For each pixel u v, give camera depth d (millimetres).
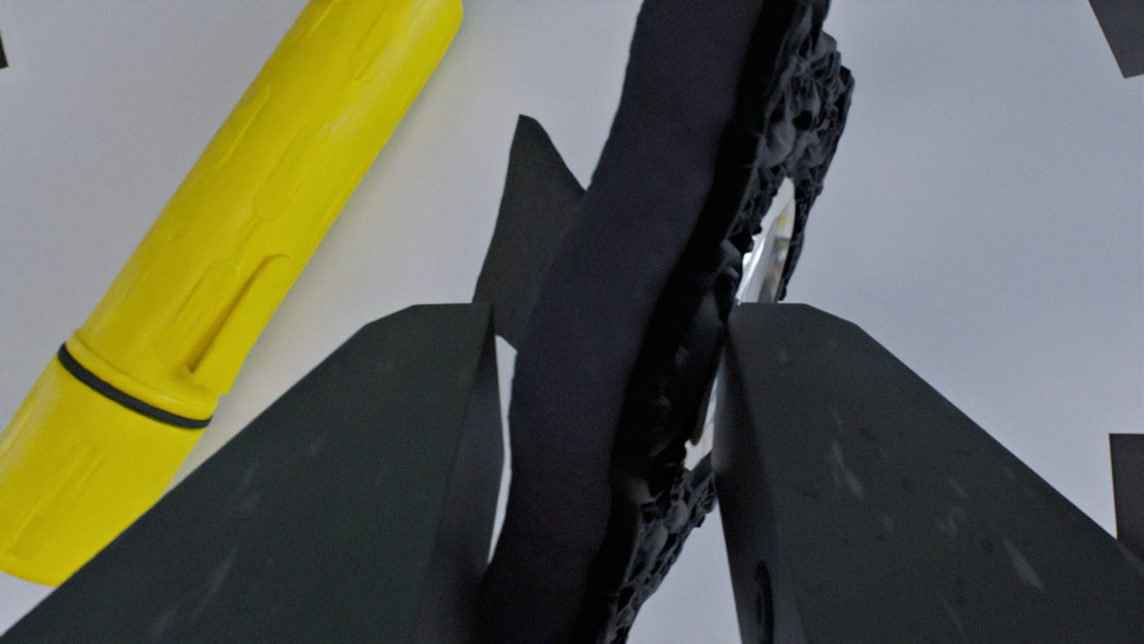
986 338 250
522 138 155
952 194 255
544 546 87
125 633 63
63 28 272
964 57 259
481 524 95
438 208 261
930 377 249
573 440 77
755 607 78
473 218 260
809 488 74
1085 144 255
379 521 72
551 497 83
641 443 76
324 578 67
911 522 70
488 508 100
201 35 270
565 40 265
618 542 88
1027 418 247
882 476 75
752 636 83
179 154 266
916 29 261
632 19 265
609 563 87
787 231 130
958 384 248
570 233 79
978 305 251
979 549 68
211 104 267
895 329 251
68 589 66
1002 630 61
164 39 270
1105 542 68
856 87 259
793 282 254
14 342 261
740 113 79
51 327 261
